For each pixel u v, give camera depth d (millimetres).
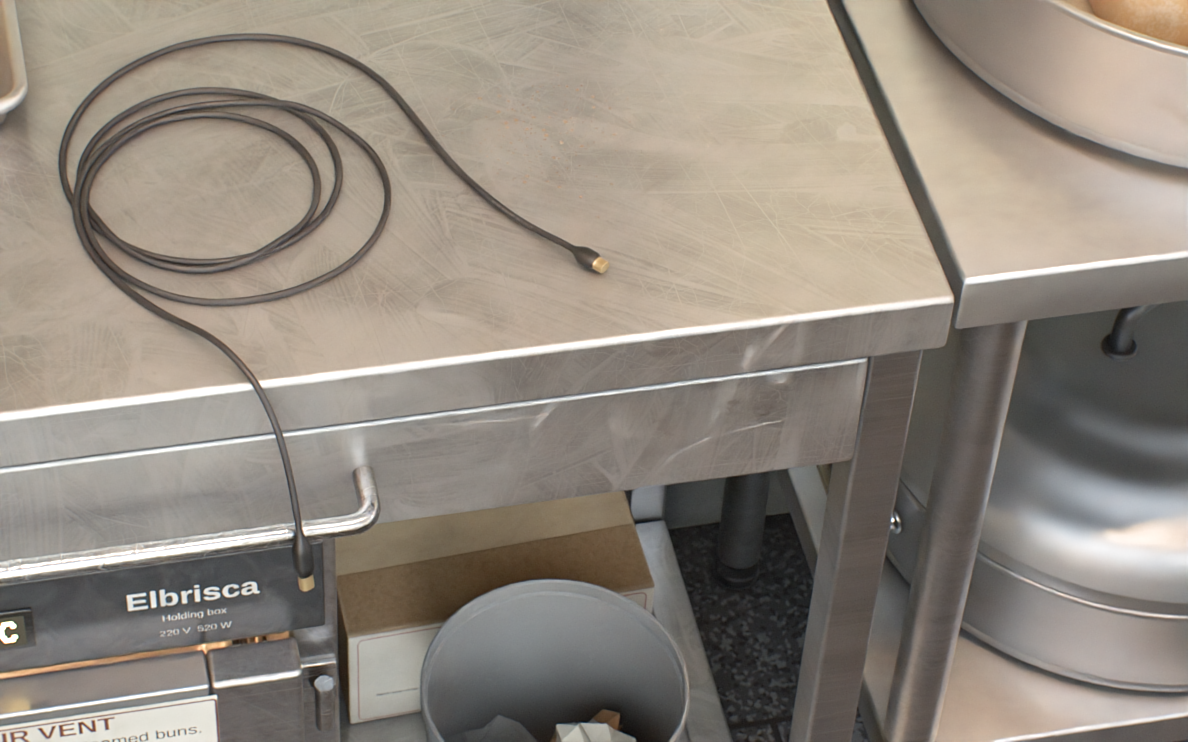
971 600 2080
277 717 1716
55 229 1569
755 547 2487
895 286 1571
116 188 1594
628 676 2083
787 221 1603
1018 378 2063
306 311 1535
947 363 2084
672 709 2031
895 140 1745
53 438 1490
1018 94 1742
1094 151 1733
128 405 1485
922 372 2092
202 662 1693
